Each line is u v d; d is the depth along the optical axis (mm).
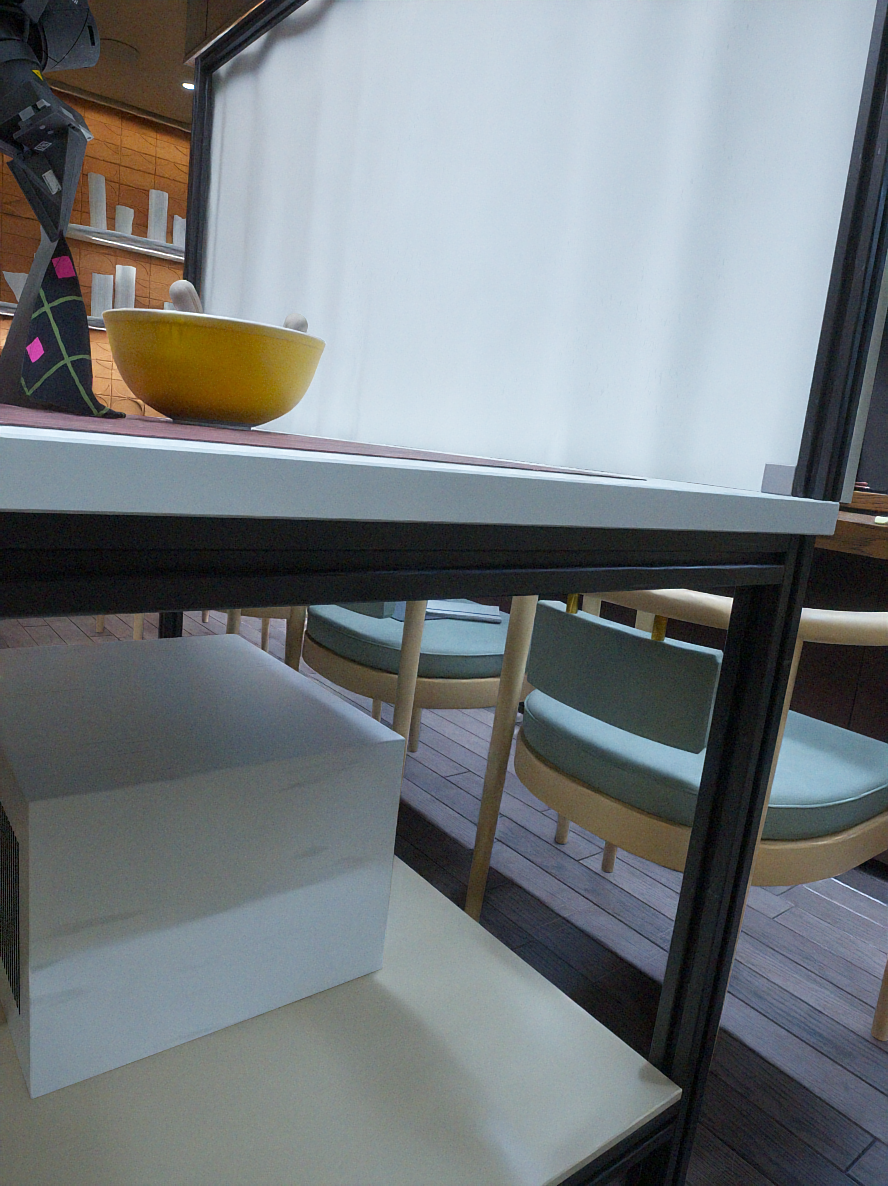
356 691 1494
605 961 1309
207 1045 740
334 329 1330
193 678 939
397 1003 825
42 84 722
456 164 1088
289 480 355
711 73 764
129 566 339
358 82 1260
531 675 1130
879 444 4368
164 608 342
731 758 711
